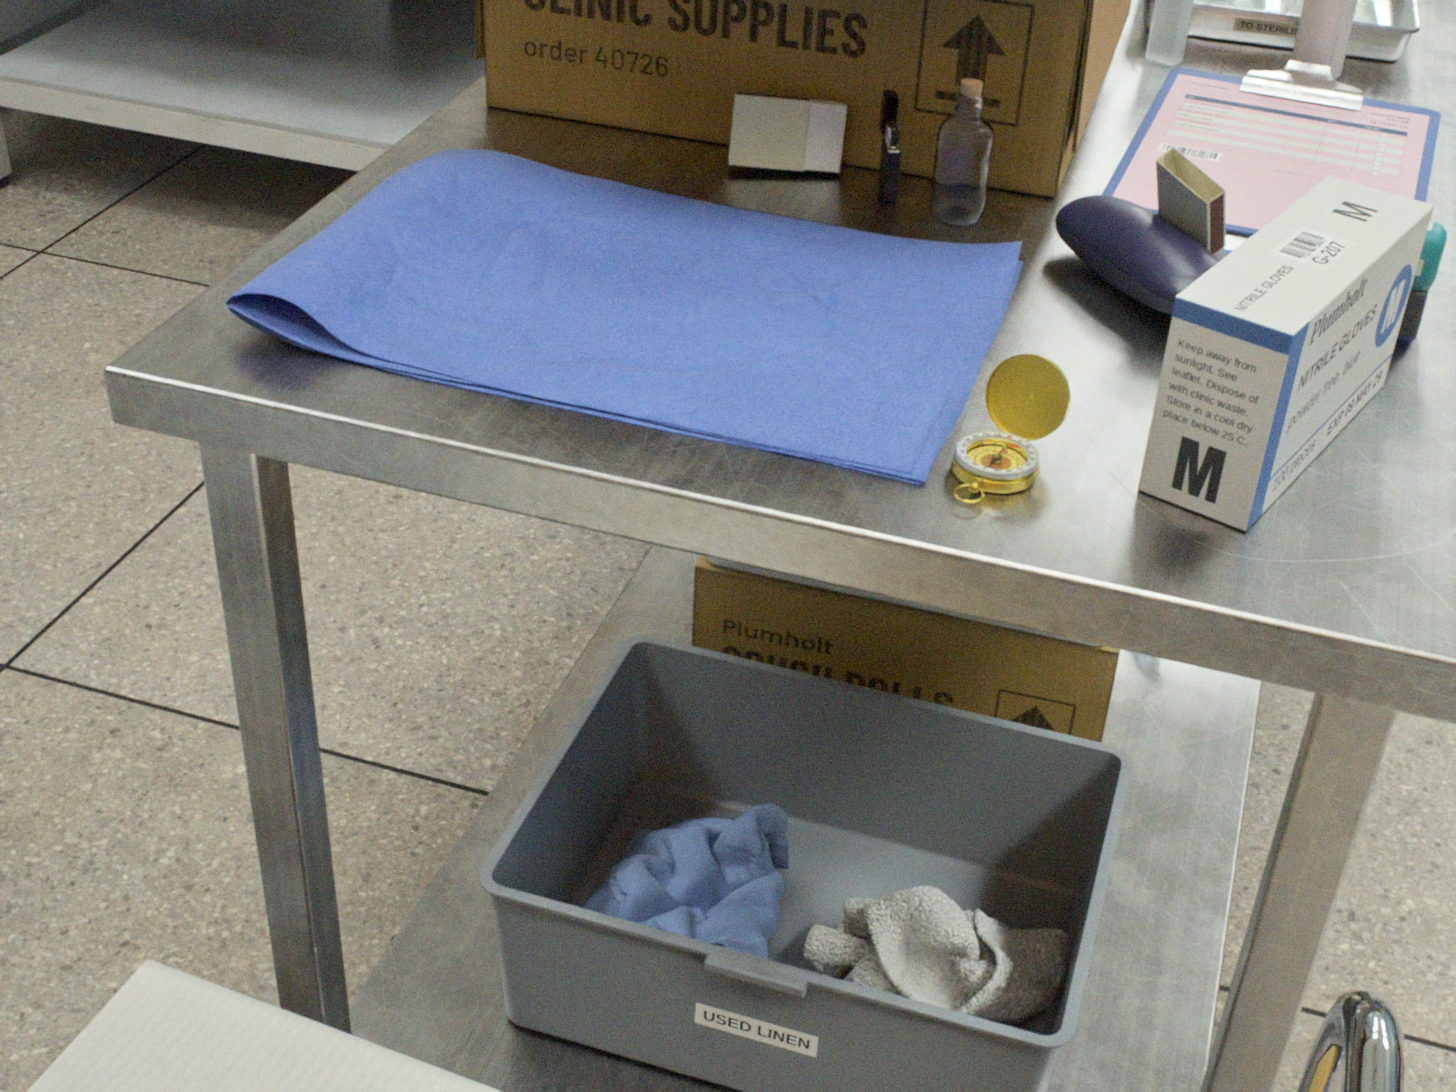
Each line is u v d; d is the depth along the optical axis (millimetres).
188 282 3135
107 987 1848
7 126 3658
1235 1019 1128
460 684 2272
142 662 2279
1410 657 914
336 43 3457
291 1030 1025
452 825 2064
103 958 1880
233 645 1231
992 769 1640
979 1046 1352
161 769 2119
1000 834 1674
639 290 1194
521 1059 1499
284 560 1203
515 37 1414
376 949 1906
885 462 1031
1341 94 1530
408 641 2338
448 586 2441
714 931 1555
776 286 1208
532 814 1505
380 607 2395
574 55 1408
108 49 3377
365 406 1063
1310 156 1438
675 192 1334
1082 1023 1557
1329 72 1554
